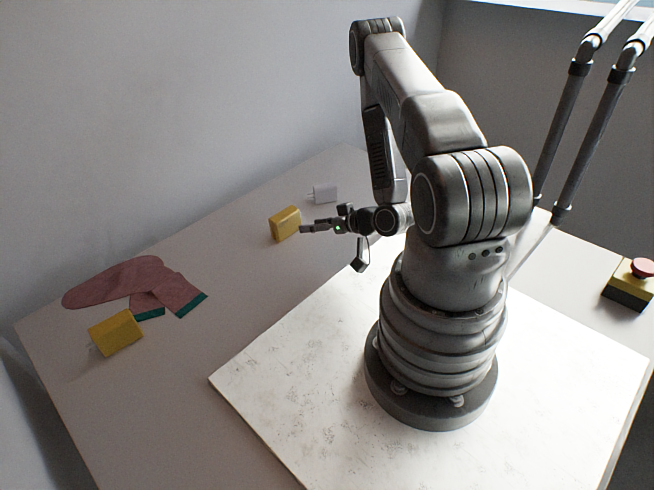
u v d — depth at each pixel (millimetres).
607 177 1354
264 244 907
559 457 535
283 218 880
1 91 676
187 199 1041
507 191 368
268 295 792
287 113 1151
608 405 584
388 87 509
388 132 648
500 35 1368
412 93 469
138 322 758
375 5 1204
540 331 684
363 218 701
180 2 812
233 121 1033
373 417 587
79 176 826
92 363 695
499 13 1336
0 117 691
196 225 972
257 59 1000
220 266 861
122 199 915
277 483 540
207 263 870
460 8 1418
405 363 515
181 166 985
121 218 935
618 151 1291
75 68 736
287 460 549
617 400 589
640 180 1288
